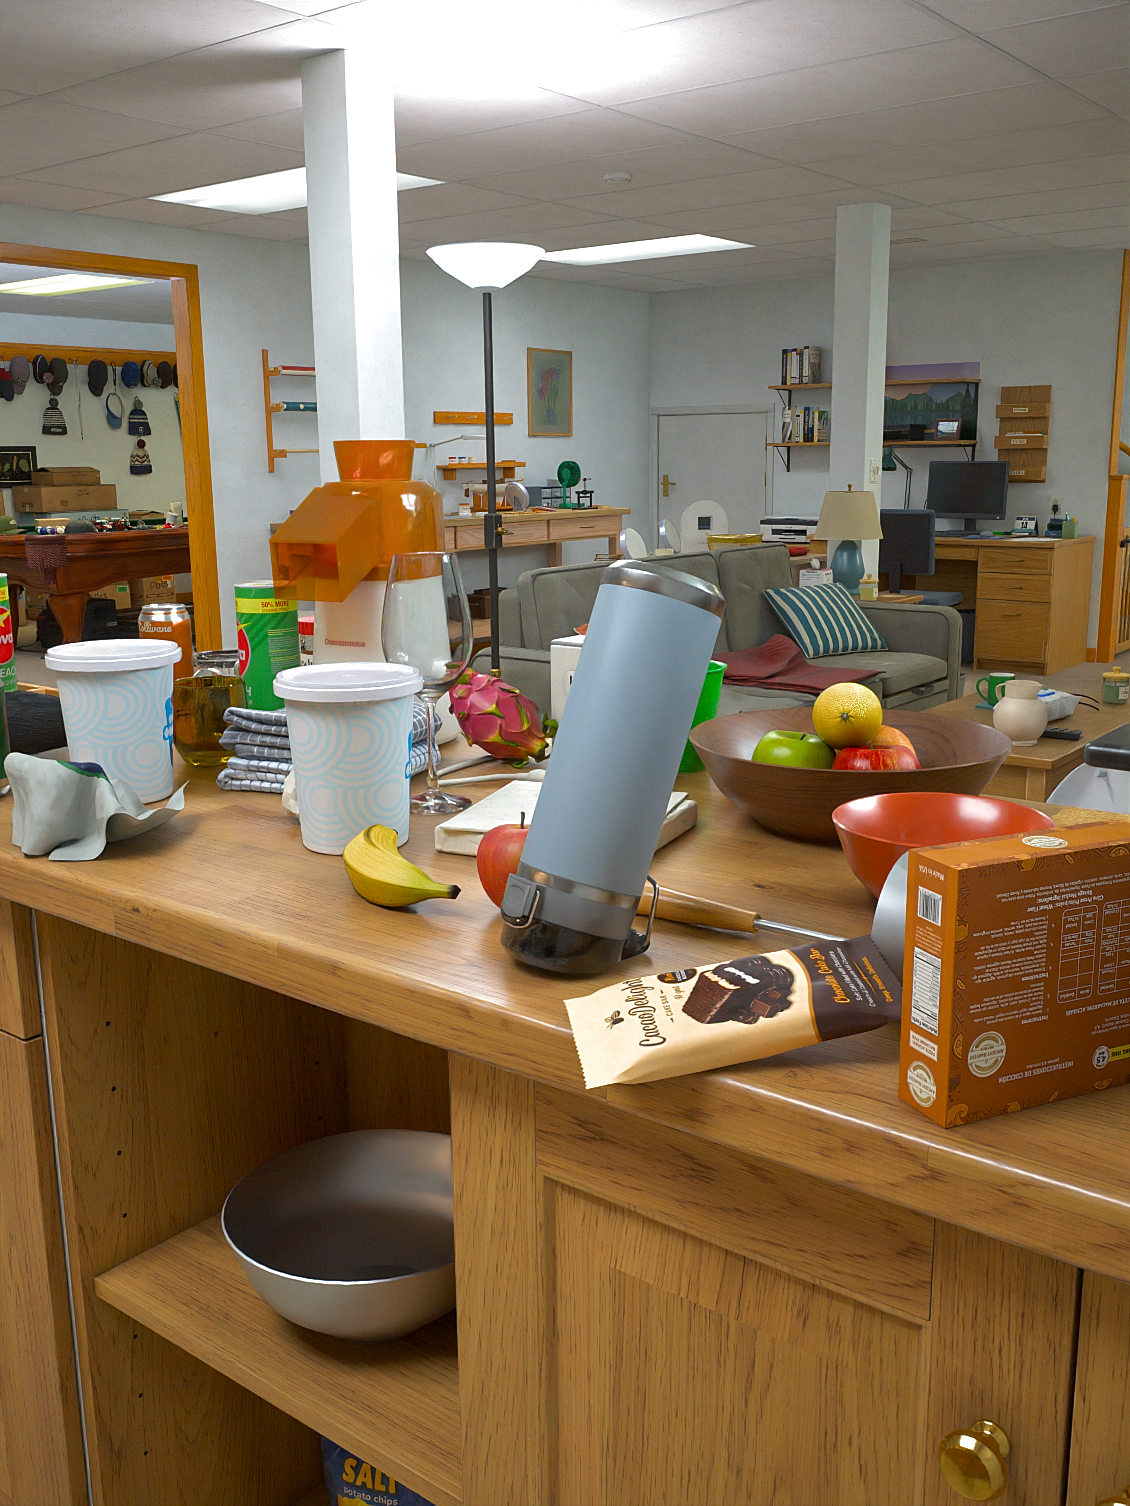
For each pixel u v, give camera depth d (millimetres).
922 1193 654
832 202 6190
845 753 1138
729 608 5554
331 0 3355
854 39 3721
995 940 649
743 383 9348
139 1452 1354
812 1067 726
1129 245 7627
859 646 5597
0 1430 1394
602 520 8580
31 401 10786
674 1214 791
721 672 1372
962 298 8339
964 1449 663
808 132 4813
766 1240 754
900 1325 720
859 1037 762
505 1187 874
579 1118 824
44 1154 1252
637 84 4156
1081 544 7929
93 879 1062
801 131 4797
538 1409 891
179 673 1825
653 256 7859
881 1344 726
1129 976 689
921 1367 709
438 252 3800
